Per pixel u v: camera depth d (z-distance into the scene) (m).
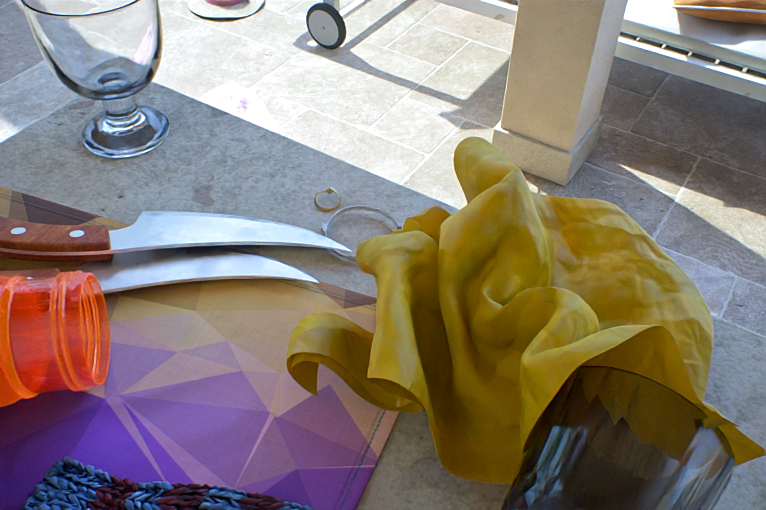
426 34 2.553
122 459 0.393
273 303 0.472
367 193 0.552
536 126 1.938
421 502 0.382
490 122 2.194
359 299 0.476
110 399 0.419
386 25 2.592
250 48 2.466
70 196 0.544
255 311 0.467
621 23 1.851
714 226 1.892
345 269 0.497
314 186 0.557
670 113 2.245
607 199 1.959
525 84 1.881
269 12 2.642
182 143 0.591
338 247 0.498
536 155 1.977
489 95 2.295
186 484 0.384
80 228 0.492
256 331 0.456
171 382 0.428
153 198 0.544
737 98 2.309
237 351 0.445
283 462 0.394
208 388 0.426
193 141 0.593
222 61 2.405
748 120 2.227
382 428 0.410
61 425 0.407
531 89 1.880
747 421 0.420
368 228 0.526
